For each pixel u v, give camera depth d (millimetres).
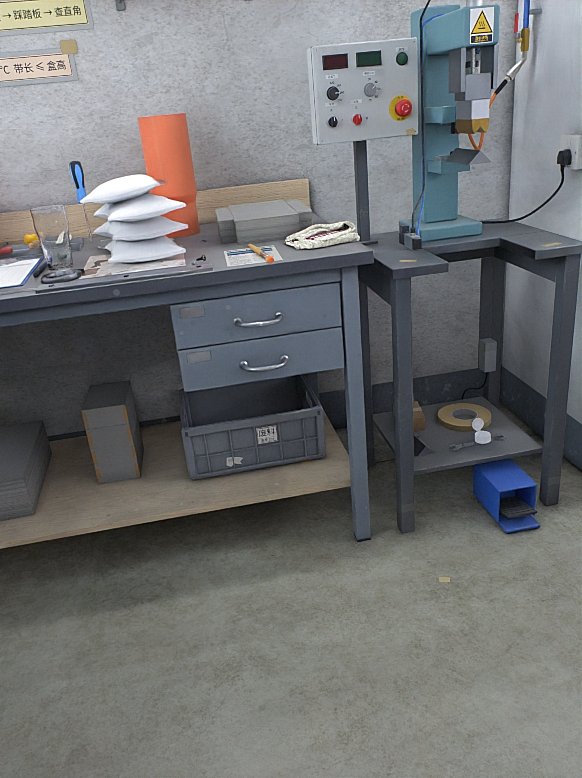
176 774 1224
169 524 1975
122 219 1469
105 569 1804
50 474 1960
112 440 1831
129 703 1383
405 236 1709
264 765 1224
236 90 1936
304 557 1774
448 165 1664
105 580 1761
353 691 1359
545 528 1794
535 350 2188
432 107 1636
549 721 1254
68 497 1829
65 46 1812
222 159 2003
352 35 1936
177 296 1464
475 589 1601
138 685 1424
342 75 1560
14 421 2205
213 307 1485
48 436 2248
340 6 1900
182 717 1338
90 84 1862
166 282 1410
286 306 1515
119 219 1466
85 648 1539
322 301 1526
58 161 1923
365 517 1784
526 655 1403
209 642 1521
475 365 2445
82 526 1691
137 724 1333
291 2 1874
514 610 1526
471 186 2177
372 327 2310
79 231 1983
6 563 1870
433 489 2019
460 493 1986
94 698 1403
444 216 1807
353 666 1419
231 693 1382
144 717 1347
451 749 1220
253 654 1475
